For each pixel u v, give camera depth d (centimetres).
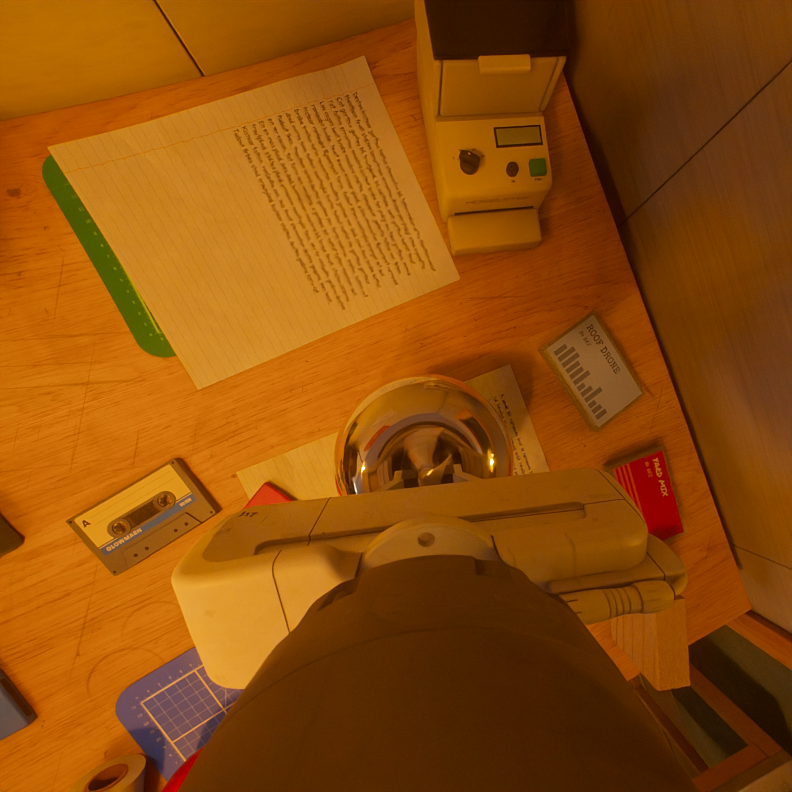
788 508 41.9
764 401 38.9
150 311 35.0
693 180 36.0
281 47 35.7
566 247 41.4
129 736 37.4
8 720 34.9
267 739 5.7
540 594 9.3
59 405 34.6
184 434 36.3
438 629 7.0
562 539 15.1
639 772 5.2
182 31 32.0
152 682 37.1
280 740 5.6
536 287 41.2
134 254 34.4
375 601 8.0
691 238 38.8
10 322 33.6
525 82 30.6
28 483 34.6
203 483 36.9
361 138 37.1
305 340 37.5
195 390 36.2
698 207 36.6
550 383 42.2
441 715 5.3
